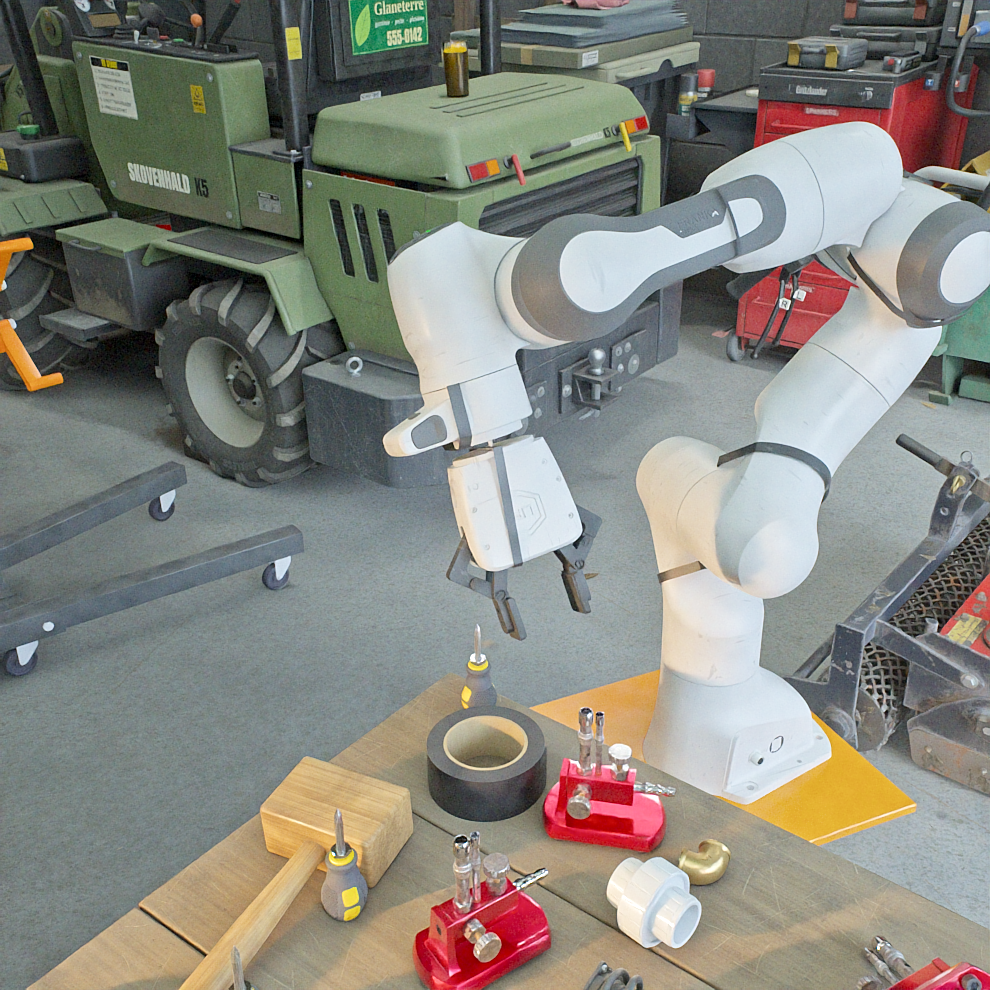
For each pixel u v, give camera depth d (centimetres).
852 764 142.5
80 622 272.3
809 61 390.1
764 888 105.8
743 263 106.1
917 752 236.0
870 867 216.6
